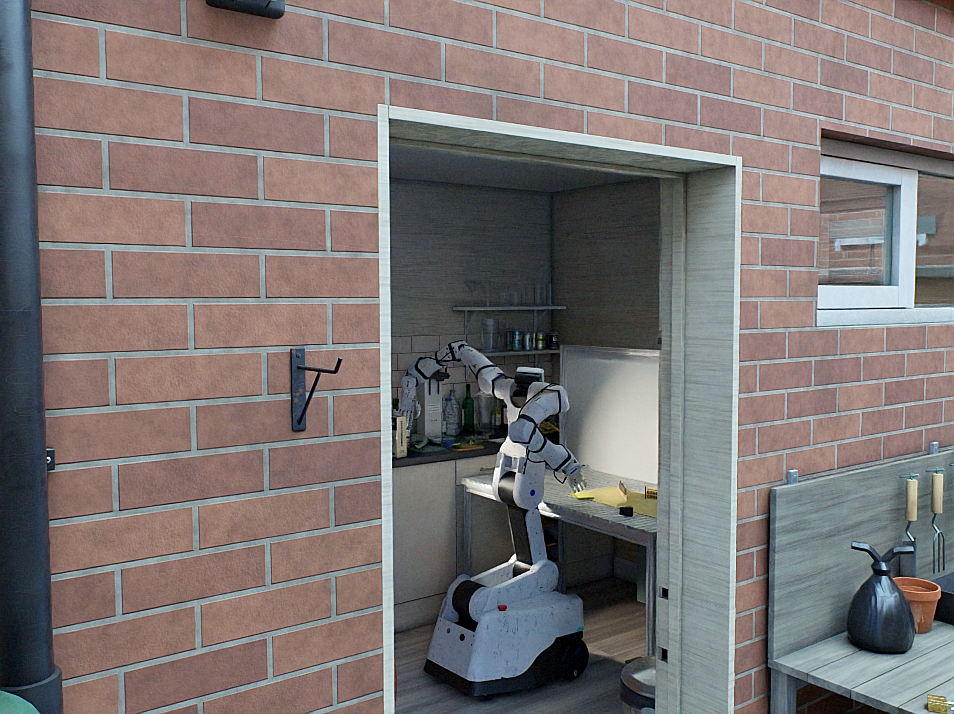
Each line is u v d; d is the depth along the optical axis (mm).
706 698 2170
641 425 4627
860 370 2388
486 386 4241
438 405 5187
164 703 1315
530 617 3879
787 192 2157
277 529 1409
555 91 1705
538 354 5895
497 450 4950
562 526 5117
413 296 5303
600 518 3871
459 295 5501
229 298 1343
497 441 5102
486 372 4250
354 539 1492
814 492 2235
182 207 1295
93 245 1225
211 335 1330
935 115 2556
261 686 1406
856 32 2298
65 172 1200
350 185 1455
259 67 1353
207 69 1307
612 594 5231
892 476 2456
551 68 1696
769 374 2150
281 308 1394
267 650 1409
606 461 4855
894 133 2430
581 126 1749
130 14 1239
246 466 1373
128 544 1273
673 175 2126
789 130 2149
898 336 2495
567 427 5110
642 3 1832
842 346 2331
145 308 1271
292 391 1408
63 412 1213
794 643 2216
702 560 2162
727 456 2090
